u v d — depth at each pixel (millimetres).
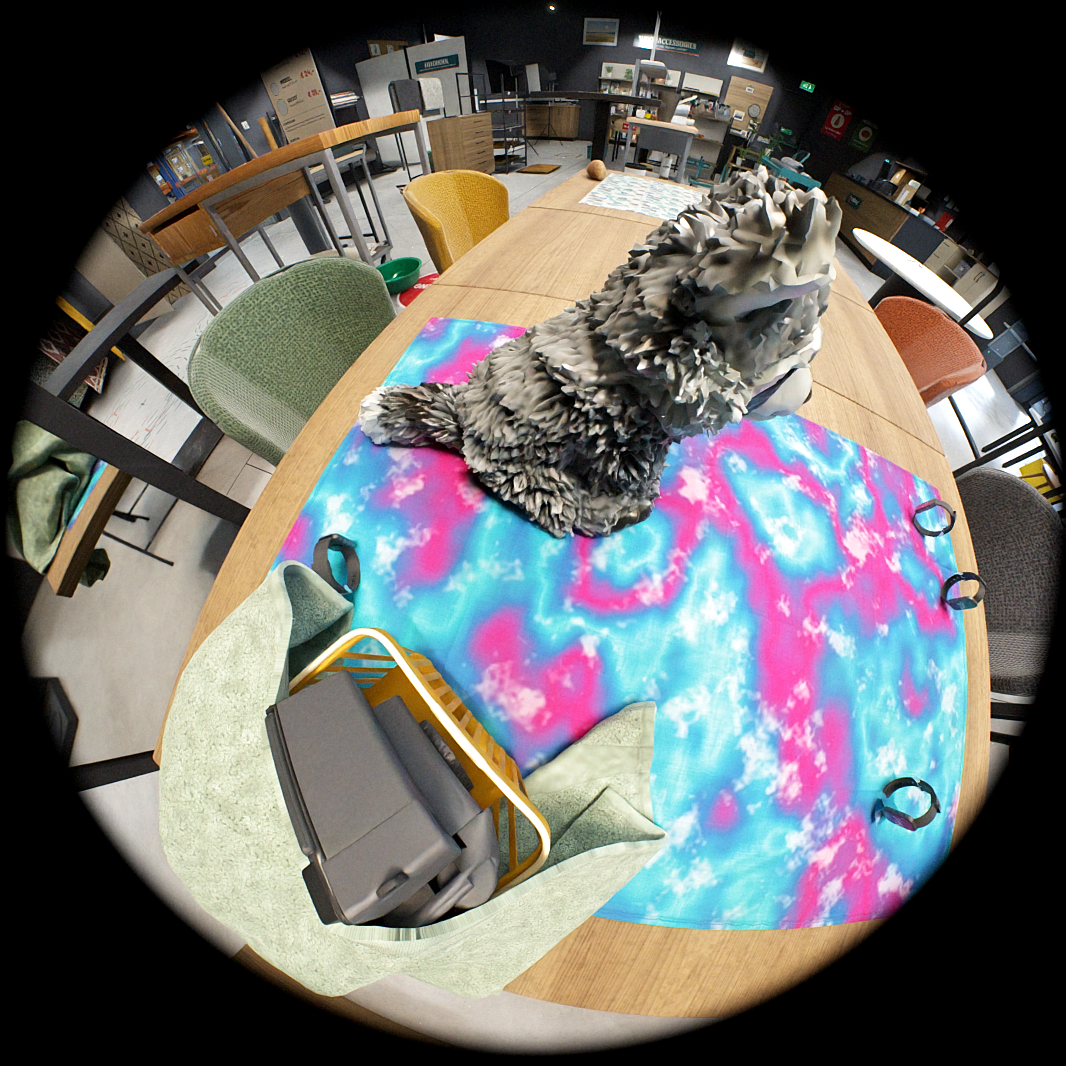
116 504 200
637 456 156
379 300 492
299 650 189
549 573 217
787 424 272
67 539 152
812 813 141
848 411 287
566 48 3209
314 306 445
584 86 3958
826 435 269
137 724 229
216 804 76
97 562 186
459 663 194
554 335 141
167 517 267
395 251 1976
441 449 258
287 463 259
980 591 154
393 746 96
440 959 92
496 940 103
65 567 151
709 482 244
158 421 1366
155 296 627
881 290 884
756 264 55
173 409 1396
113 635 206
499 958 101
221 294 2082
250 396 379
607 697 185
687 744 171
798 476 248
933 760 138
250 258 2451
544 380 141
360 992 409
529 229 459
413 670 122
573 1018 399
